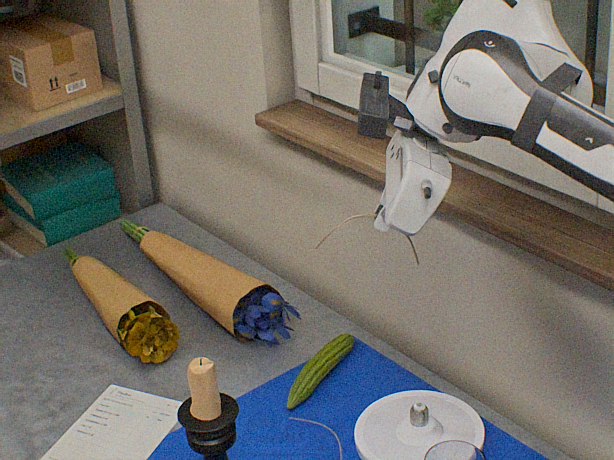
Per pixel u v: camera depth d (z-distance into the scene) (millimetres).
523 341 1386
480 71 899
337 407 1490
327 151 1551
